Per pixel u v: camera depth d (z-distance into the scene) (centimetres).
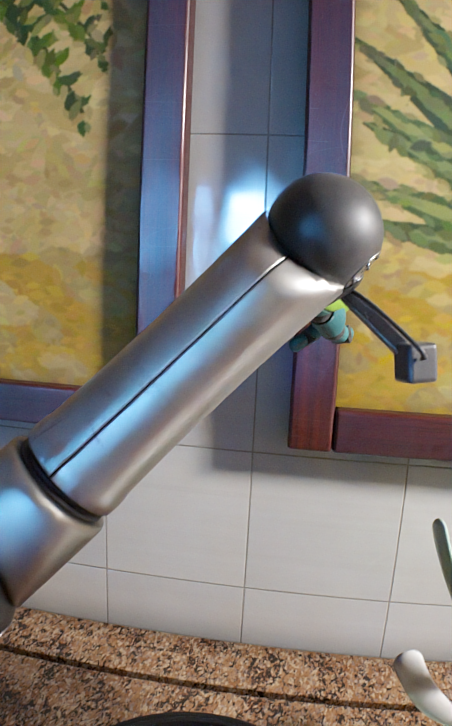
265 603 82.5
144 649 81.3
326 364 72.0
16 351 81.0
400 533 77.6
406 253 70.1
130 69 72.6
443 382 71.6
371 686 74.1
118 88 73.2
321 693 73.0
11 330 80.7
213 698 71.8
